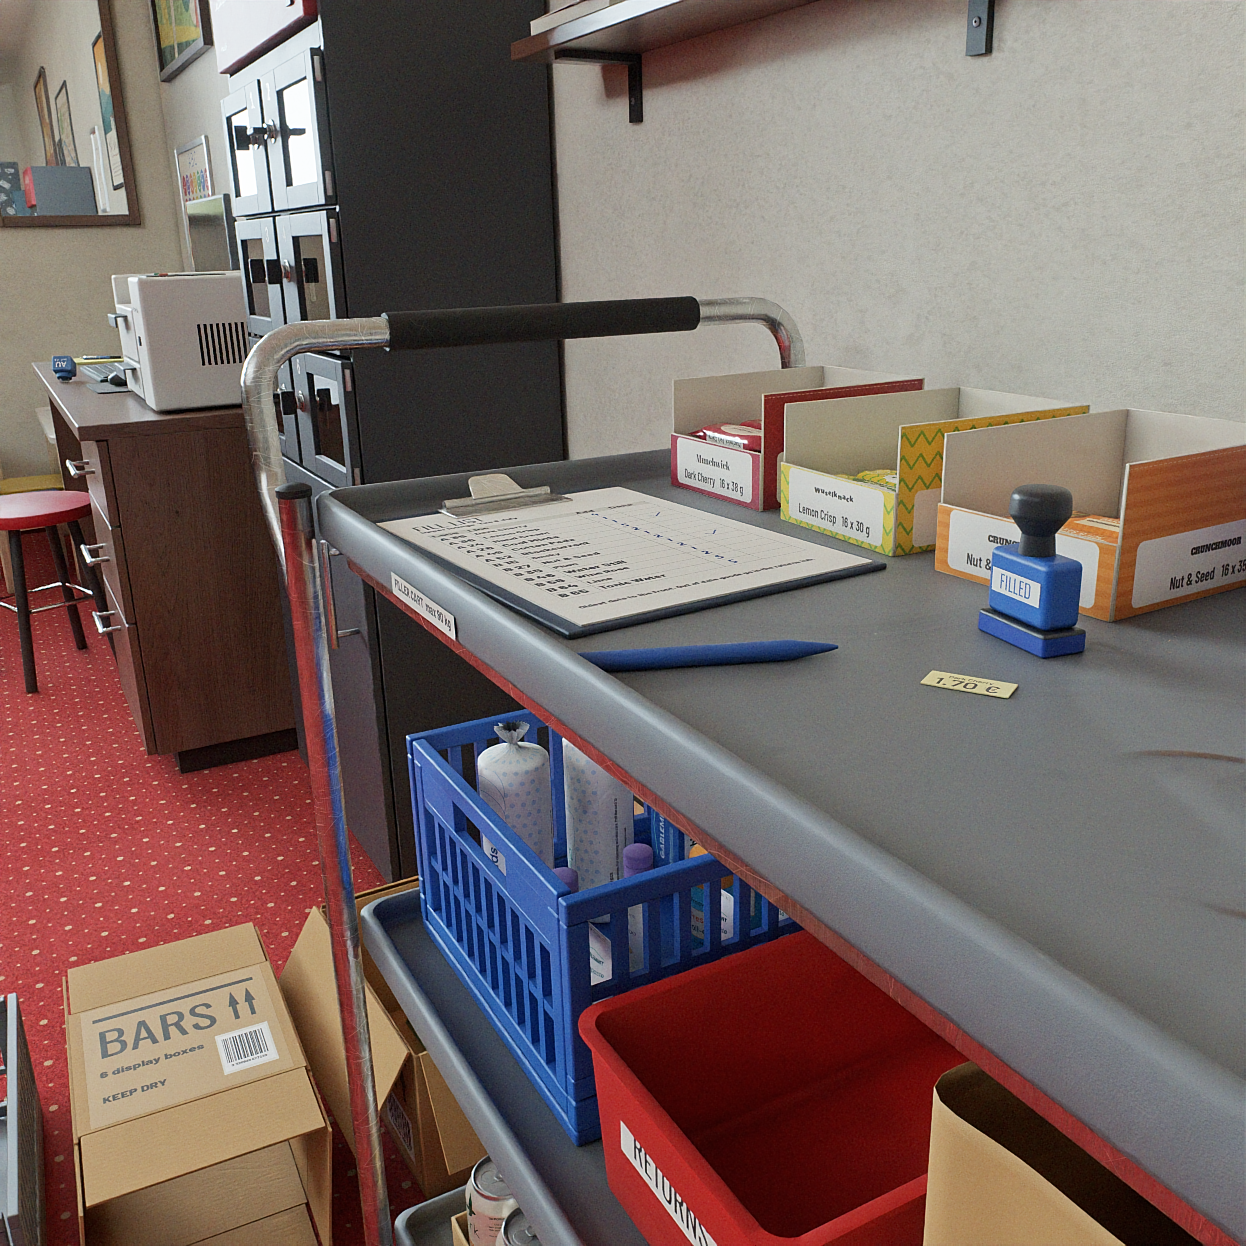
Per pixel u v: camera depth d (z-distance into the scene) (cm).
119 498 228.8
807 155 122.5
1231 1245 27.5
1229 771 44.9
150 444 228.9
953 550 70.9
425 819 95.4
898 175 111.4
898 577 71.3
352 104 156.7
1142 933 34.8
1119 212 91.0
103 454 225.7
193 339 233.3
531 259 174.1
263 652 250.3
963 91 102.7
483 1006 89.2
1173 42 84.8
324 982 150.1
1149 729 48.8
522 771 90.6
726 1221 57.4
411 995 89.0
